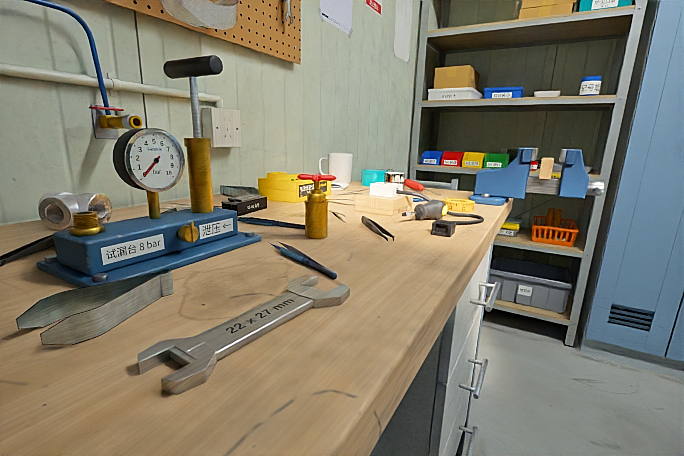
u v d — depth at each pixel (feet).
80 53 1.874
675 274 4.847
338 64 4.062
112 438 0.508
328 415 0.563
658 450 3.868
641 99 4.655
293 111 3.485
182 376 0.604
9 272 1.097
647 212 4.862
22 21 1.654
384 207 2.094
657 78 4.536
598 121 6.137
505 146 6.937
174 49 2.325
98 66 1.889
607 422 4.248
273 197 2.491
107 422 0.536
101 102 1.996
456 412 2.675
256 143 3.108
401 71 5.703
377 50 4.860
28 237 1.467
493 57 6.729
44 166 1.811
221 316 0.864
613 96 4.926
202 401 0.585
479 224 1.932
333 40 3.903
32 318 0.767
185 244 1.273
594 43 5.949
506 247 7.309
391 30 5.158
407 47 5.764
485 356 5.514
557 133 6.469
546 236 6.236
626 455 3.796
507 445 3.887
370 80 4.811
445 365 2.029
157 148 1.229
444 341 2.002
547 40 6.168
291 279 1.035
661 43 4.451
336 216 2.001
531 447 3.869
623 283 5.165
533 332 6.260
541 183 2.529
